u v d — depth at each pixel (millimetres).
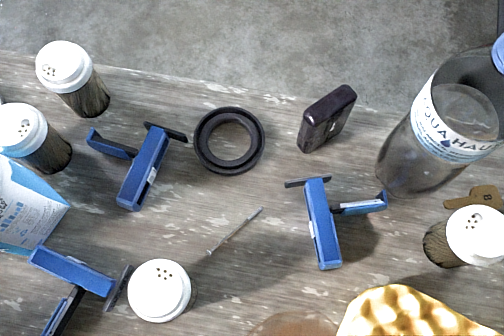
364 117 435
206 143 420
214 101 443
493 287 388
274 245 401
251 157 419
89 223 410
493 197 408
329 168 421
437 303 345
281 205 412
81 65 375
